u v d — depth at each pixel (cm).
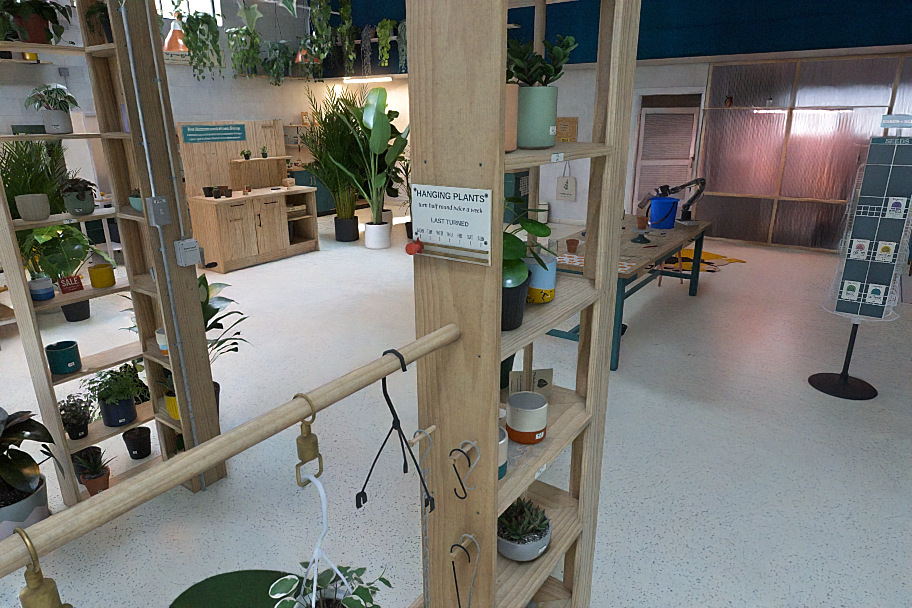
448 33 93.5
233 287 642.7
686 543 256.5
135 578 239.5
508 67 143.7
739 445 331.3
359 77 1072.7
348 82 1151.4
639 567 243.2
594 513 171.6
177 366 272.7
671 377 416.8
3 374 430.1
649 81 852.9
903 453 322.4
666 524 268.4
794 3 633.3
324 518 85.4
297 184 1018.0
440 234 104.0
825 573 239.3
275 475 307.1
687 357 450.4
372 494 291.2
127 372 313.8
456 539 124.1
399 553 252.0
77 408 269.5
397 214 1100.7
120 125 273.9
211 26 724.7
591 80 901.7
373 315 549.9
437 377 114.9
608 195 135.9
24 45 225.4
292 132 1064.4
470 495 118.1
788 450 326.1
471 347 107.8
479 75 92.2
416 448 330.9
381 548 254.9
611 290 149.0
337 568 101.3
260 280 669.1
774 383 406.4
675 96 1224.1
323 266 728.5
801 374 419.9
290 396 393.1
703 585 233.7
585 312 157.2
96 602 227.8
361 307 572.9
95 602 227.8
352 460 319.9
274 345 480.2
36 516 260.8
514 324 116.9
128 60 231.9
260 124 759.9
